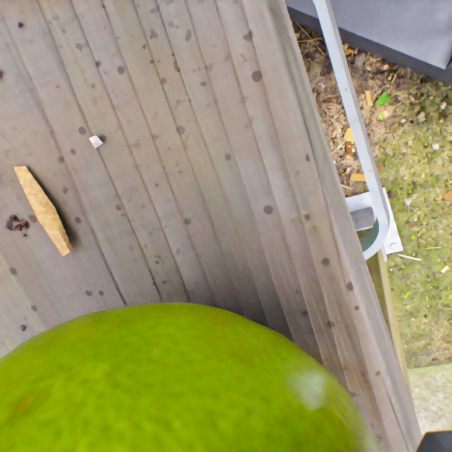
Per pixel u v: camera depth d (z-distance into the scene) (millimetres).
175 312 64
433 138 817
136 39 78
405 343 991
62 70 83
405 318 968
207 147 82
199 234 90
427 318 956
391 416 96
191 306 68
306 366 64
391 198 876
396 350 493
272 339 67
